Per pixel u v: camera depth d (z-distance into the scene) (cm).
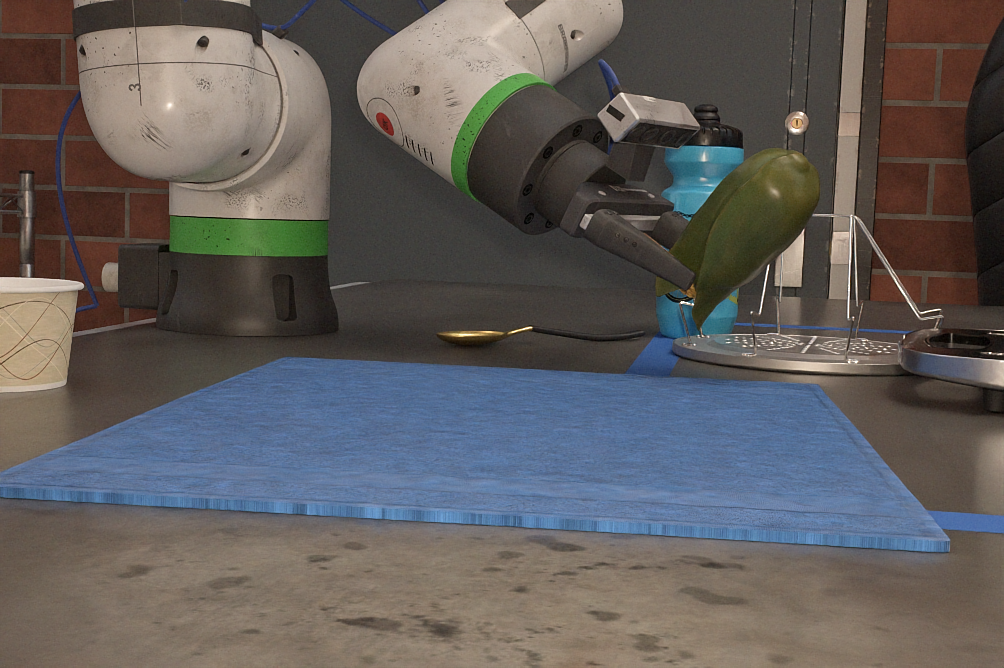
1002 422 79.2
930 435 73.7
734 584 43.1
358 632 37.1
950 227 210.5
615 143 97.5
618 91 96.4
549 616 39.1
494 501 51.9
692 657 36.0
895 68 209.9
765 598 41.7
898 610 40.9
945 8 207.7
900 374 100.2
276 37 112.5
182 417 68.7
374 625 37.7
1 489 51.6
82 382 82.8
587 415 73.7
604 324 135.3
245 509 50.7
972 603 41.9
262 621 37.8
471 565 44.3
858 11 210.2
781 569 45.1
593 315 145.8
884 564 46.2
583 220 93.9
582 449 63.4
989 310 174.9
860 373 99.3
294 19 111.6
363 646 36.0
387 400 76.8
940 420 79.2
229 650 35.3
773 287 216.9
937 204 210.5
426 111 102.4
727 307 121.8
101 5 93.9
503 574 43.3
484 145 99.7
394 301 156.0
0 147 240.3
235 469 56.3
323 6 227.0
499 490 53.9
